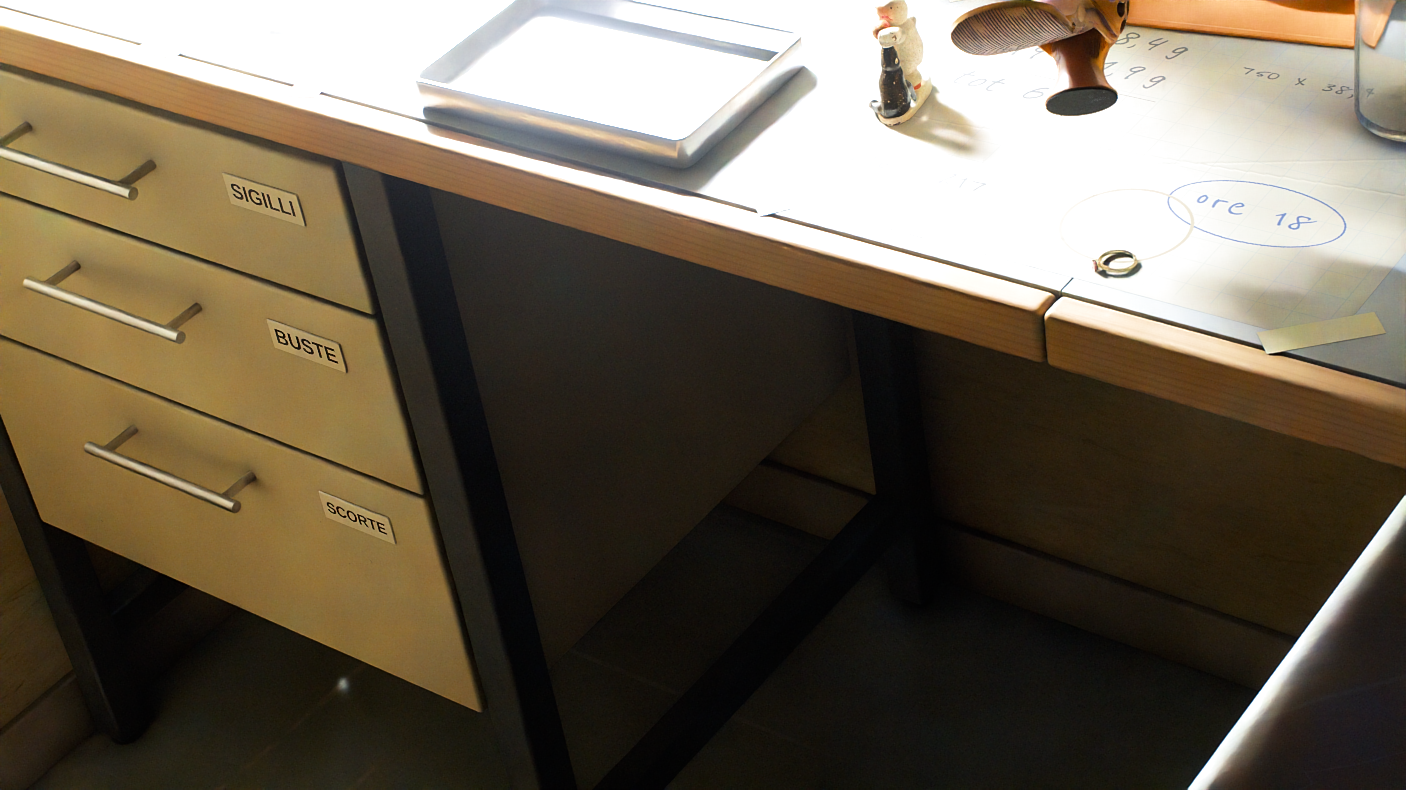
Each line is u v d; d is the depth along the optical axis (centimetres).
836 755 234.5
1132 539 233.5
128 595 245.2
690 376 212.3
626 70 157.7
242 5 174.0
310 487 197.6
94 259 198.0
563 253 193.9
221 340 193.2
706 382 214.5
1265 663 230.2
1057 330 131.1
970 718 235.8
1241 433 217.7
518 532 198.6
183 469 208.7
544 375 196.0
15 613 241.3
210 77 166.1
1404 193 135.0
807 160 146.7
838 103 151.4
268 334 188.5
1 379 219.6
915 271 135.9
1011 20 125.0
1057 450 232.9
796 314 223.3
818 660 245.2
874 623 248.3
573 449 201.6
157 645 256.2
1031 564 242.2
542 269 192.3
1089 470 231.8
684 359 211.0
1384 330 125.6
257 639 260.2
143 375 203.8
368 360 182.2
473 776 239.3
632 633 252.4
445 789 238.4
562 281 194.7
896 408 233.2
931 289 135.1
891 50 147.3
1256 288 130.0
